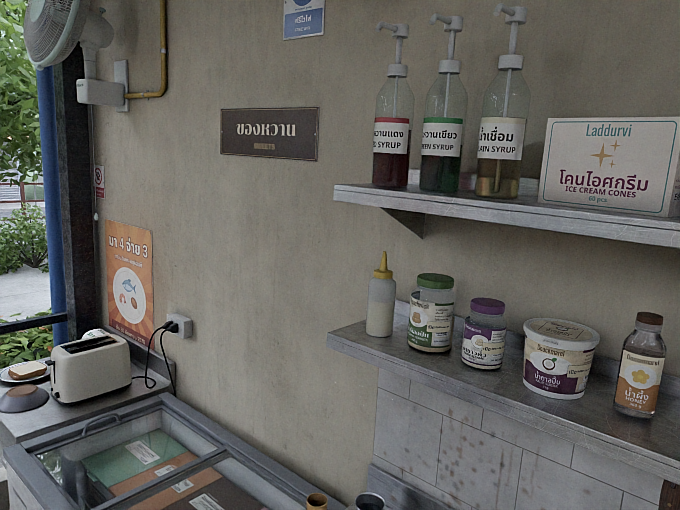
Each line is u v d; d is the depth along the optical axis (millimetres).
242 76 1597
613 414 833
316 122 1410
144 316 2200
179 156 1883
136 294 2225
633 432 780
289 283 1565
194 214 1863
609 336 979
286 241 1552
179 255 1963
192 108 1794
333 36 1339
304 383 1573
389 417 1359
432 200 921
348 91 1327
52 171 2460
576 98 968
